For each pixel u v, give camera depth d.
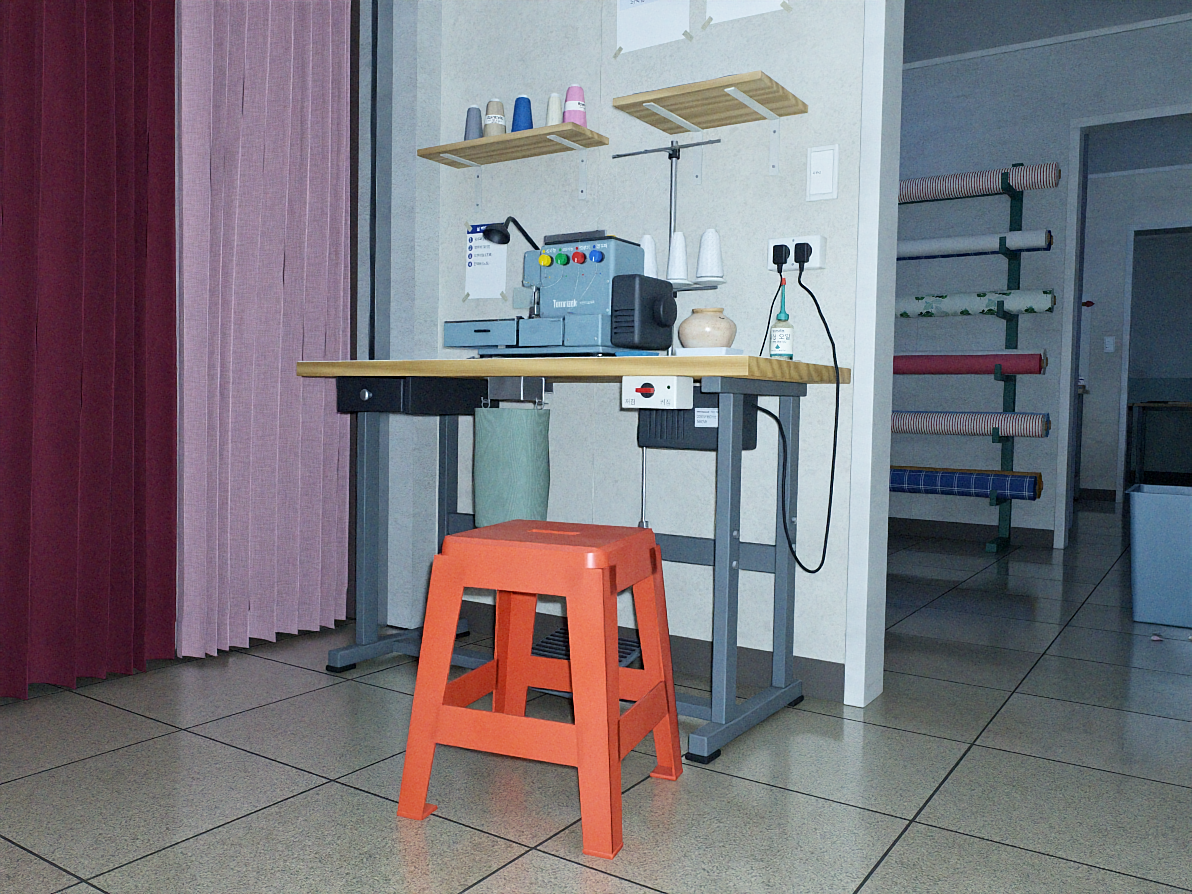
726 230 2.316
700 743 1.799
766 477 2.275
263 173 2.573
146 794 1.612
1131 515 3.087
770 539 2.273
